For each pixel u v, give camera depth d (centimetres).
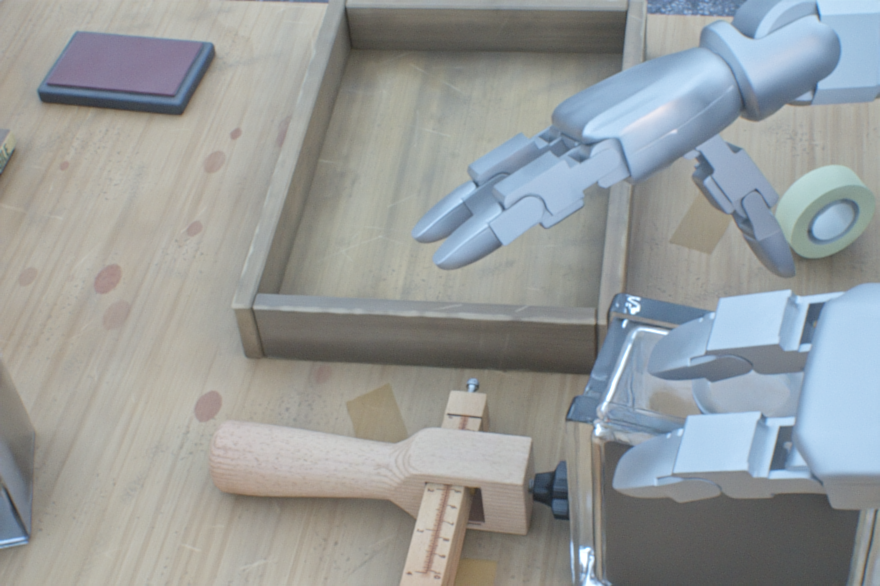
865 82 78.2
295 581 80.1
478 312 86.0
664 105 74.8
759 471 58.7
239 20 114.9
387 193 99.2
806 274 92.0
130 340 93.1
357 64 108.8
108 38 112.3
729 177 79.5
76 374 91.5
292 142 97.6
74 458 87.1
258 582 80.2
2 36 116.1
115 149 105.7
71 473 86.4
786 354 61.6
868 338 58.0
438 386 88.4
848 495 57.0
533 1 105.7
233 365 90.9
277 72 110.1
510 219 74.7
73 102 109.1
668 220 96.2
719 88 76.5
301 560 81.0
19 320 95.1
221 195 101.5
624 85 78.0
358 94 106.4
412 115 104.4
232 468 81.5
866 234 93.8
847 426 56.3
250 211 100.2
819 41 76.7
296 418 87.7
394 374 89.4
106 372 91.4
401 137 102.9
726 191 79.6
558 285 92.2
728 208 80.2
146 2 117.6
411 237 96.1
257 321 88.7
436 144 102.1
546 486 79.0
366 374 89.5
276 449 81.2
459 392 83.4
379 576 79.8
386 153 101.9
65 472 86.5
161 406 89.2
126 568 81.6
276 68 110.4
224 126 106.4
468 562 79.9
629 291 92.3
